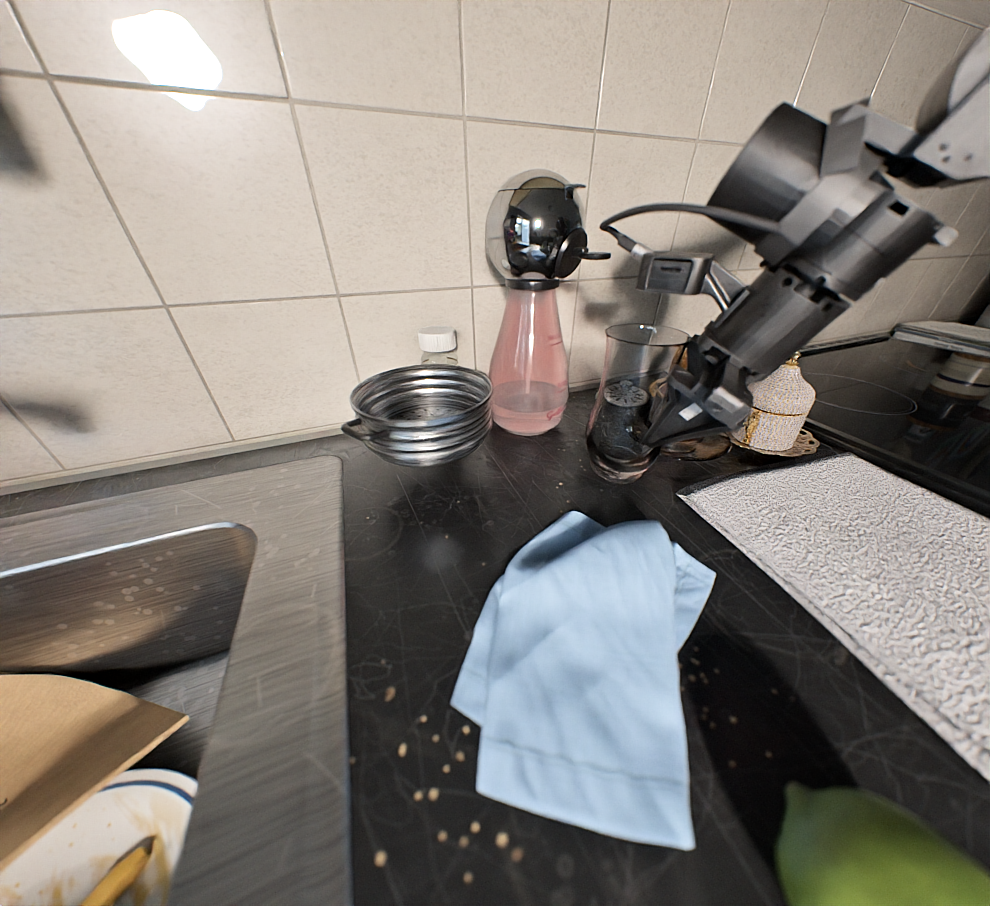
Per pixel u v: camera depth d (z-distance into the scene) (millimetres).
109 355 329
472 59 318
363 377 428
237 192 305
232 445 411
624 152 408
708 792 163
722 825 154
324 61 286
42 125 251
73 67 244
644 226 465
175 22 250
